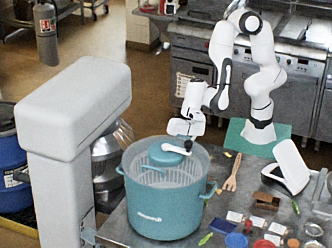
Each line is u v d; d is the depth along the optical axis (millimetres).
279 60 3813
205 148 2582
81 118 2153
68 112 2106
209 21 3953
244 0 4465
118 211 2181
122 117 4529
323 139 3973
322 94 3821
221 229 2084
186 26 3963
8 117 3093
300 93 3866
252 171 2431
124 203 2224
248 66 3891
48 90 2247
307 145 4219
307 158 4067
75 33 6088
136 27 5602
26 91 4560
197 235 2071
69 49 5706
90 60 2507
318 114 3911
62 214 2378
